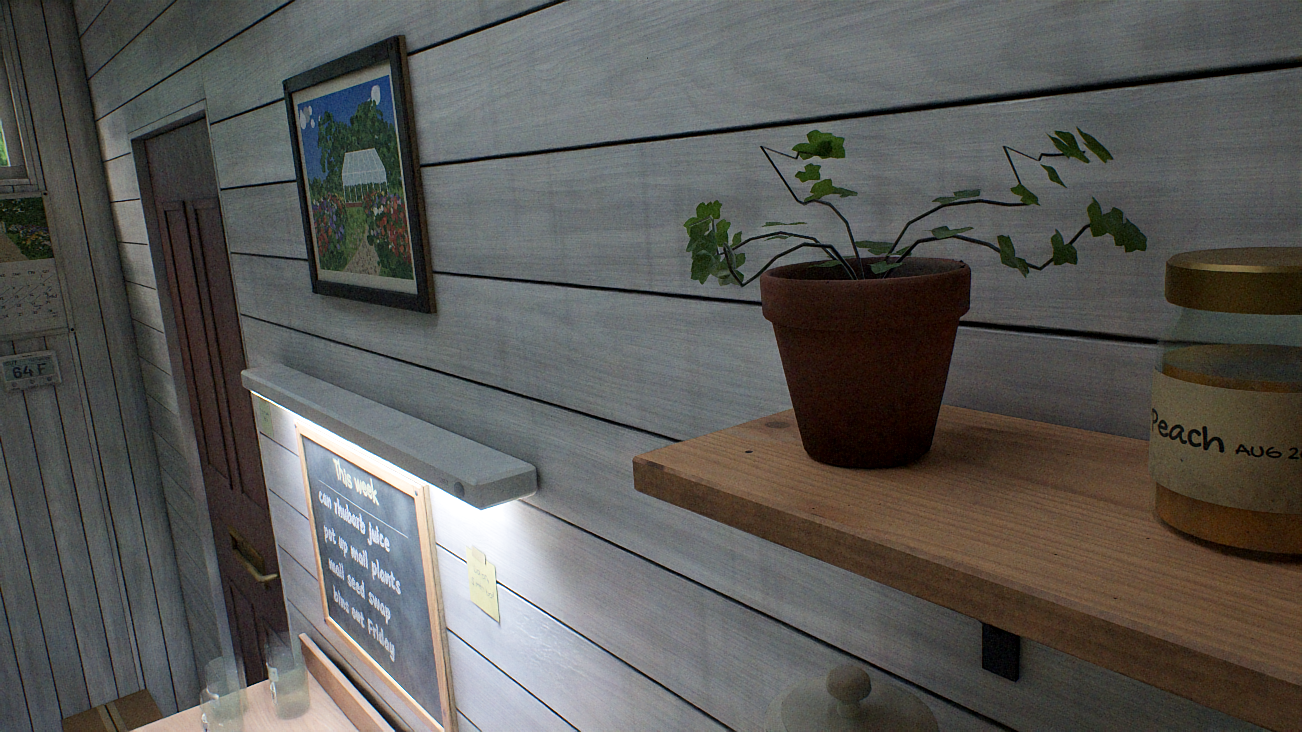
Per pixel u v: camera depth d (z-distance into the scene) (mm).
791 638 693
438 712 1314
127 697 3013
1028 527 357
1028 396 502
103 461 2956
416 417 1203
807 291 410
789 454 467
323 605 1682
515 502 1019
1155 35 420
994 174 495
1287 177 389
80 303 2864
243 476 2214
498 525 1064
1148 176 433
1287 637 267
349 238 1255
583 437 880
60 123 2776
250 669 2586
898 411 422
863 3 541
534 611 1030
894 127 539
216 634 2755
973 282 516
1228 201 408
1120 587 303
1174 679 273
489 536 1089
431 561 1226
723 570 744
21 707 2895
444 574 1224
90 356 2898
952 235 402
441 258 1057
